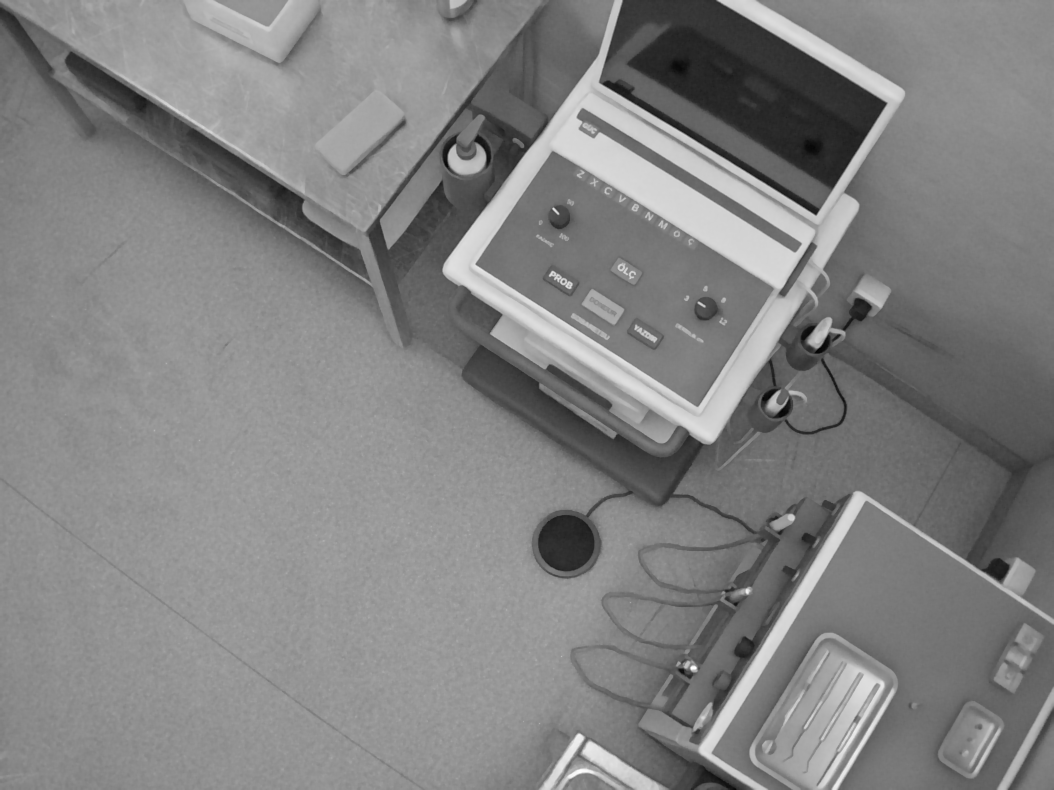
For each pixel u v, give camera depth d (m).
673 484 2.431
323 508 2.575
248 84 1.941
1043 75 1.444
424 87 1.940
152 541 2.554
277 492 2.583
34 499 2.573
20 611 2.513
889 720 1.629
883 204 1.980
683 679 1.718
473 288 1.799
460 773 2.442
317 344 2.664
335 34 1.964
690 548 2.435
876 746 1.620
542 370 1.775
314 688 2.482
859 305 2.234
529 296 1.757
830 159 1.608
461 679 2.490
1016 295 1.957
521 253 1.766
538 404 2.465
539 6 1.983
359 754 2.450
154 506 2.573
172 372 2.646
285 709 2.471
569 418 2.458
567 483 2.592
